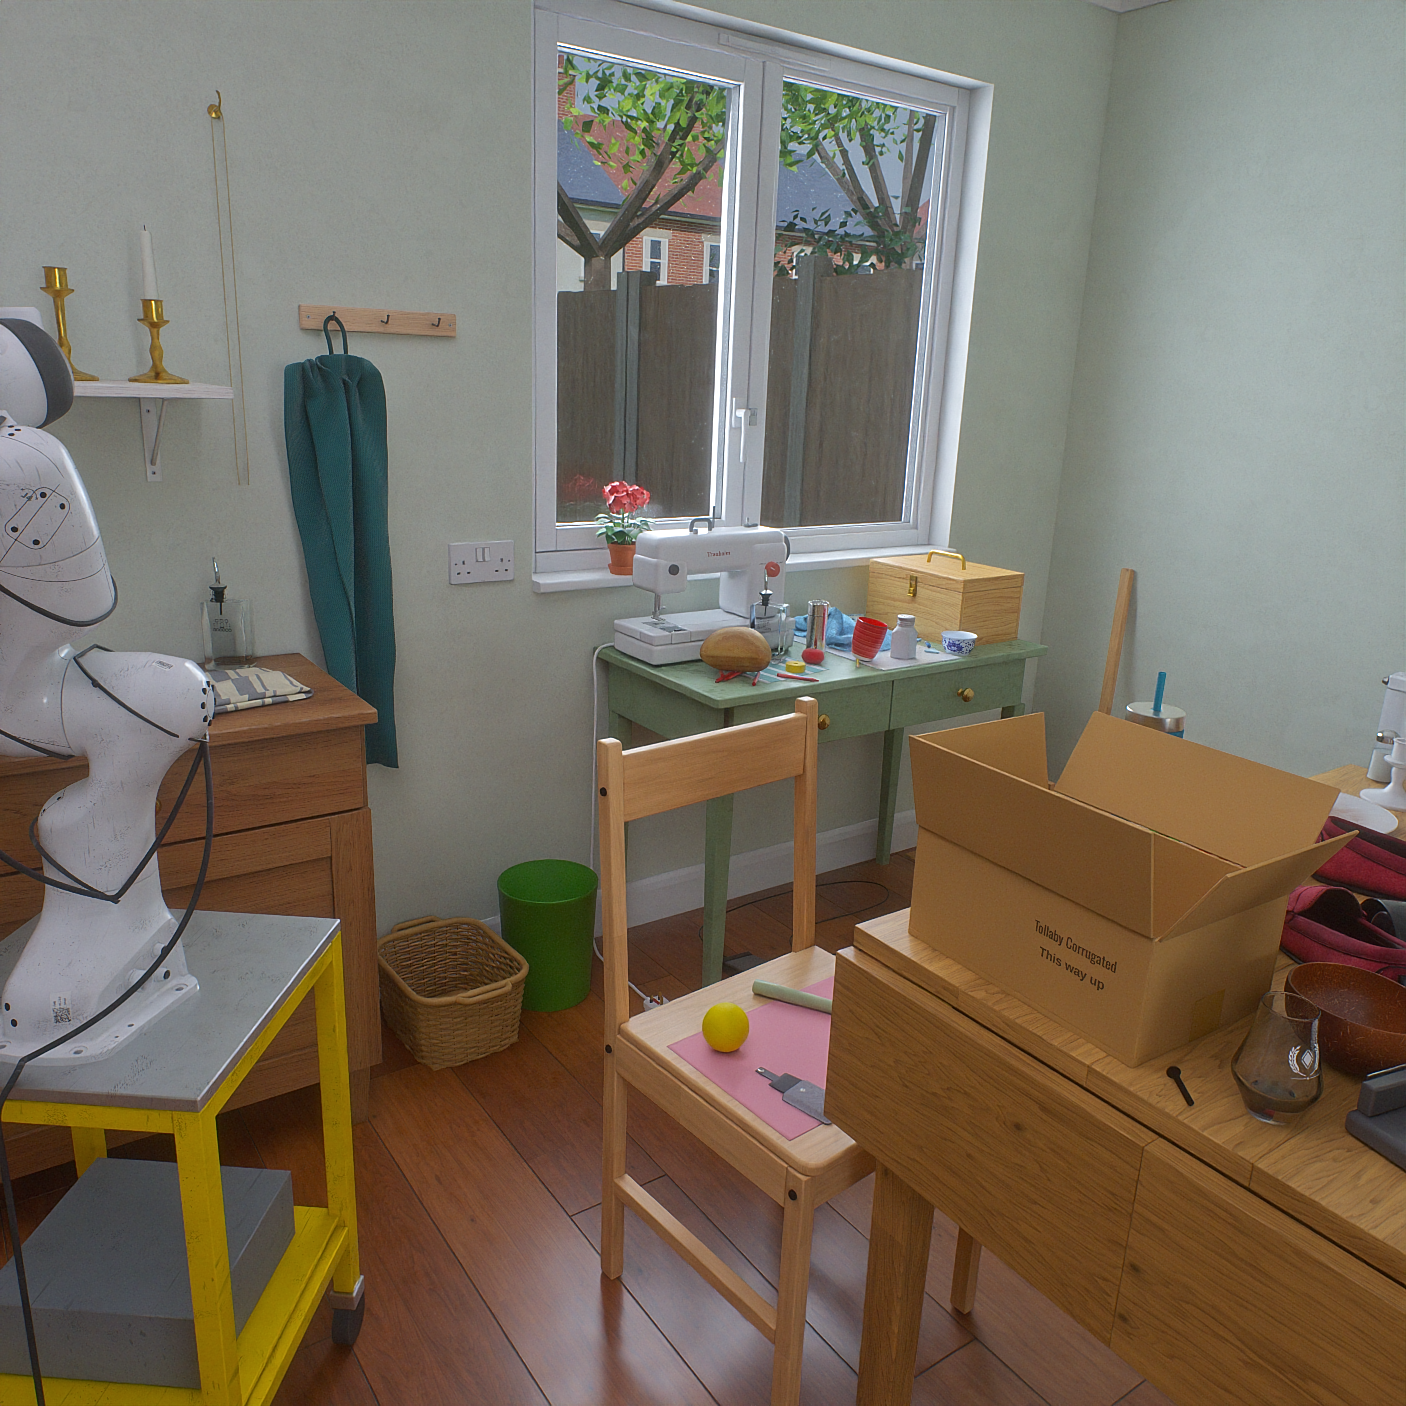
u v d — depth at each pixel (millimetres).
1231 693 3043
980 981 1186
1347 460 2724
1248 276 2861
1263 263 2826
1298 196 2738
